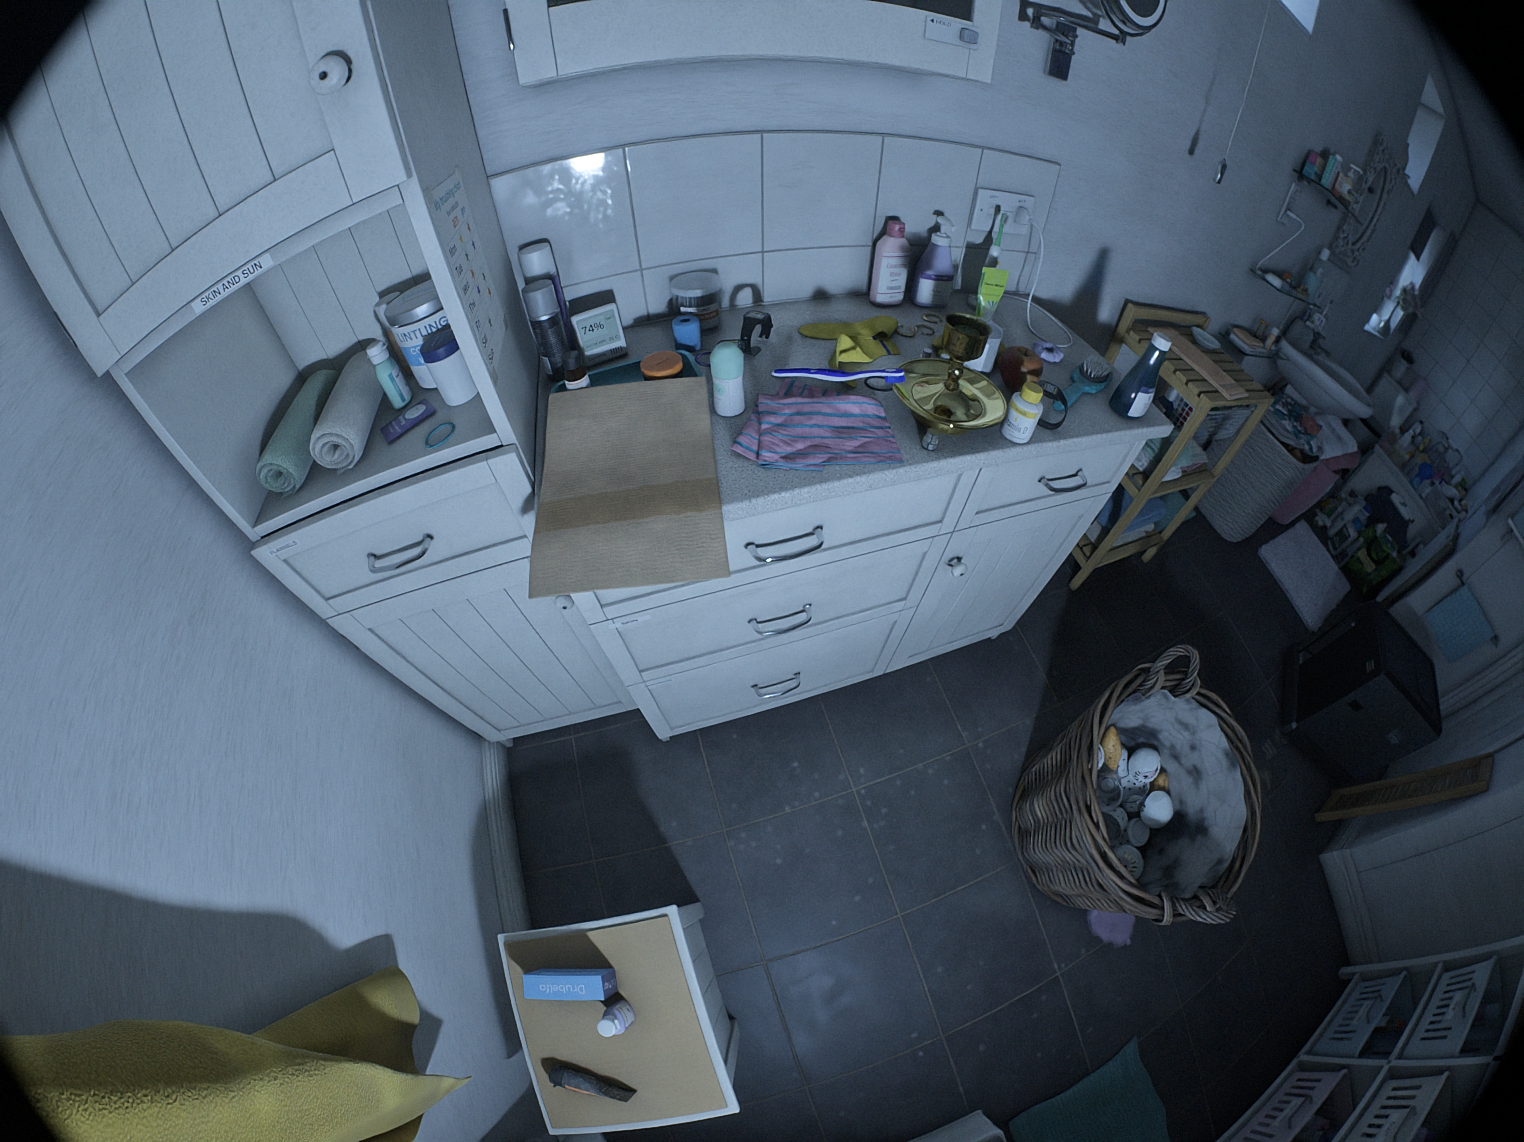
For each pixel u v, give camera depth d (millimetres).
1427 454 1389
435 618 702
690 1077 497
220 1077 110
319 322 522
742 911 1008
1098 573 1502
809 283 788
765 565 696
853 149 591
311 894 413
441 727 933
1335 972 604
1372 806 695
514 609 748
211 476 374
